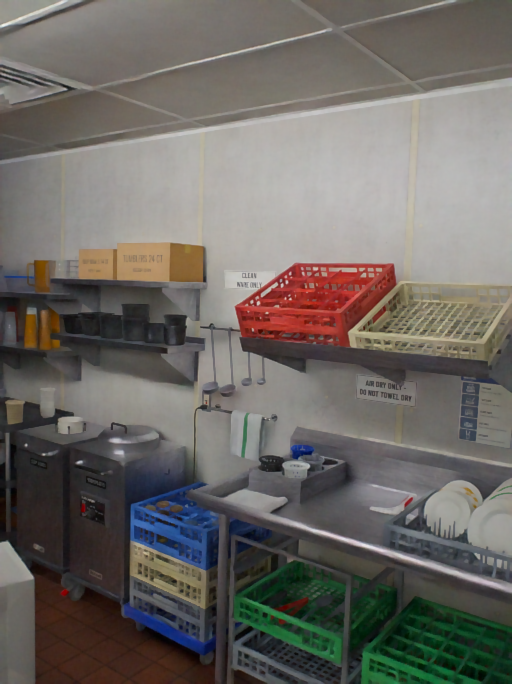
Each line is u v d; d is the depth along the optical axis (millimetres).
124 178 3779
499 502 2026
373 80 2517
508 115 2458
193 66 2424
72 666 2822
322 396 3038
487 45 2113
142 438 3274
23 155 4318
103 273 3509
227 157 3303
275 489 2630
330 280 2714
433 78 2457
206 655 2843
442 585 2728
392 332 2444
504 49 2142
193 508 3112
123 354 3870
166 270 3213
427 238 2683
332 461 2896
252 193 3219
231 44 2188
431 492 2465
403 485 2740
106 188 3880
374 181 2814
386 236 2794
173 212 3555
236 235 3296
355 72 2430
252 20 1981
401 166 2734
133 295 3788
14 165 4447
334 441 2963
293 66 2388
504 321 2331
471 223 2569
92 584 3280
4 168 4523
